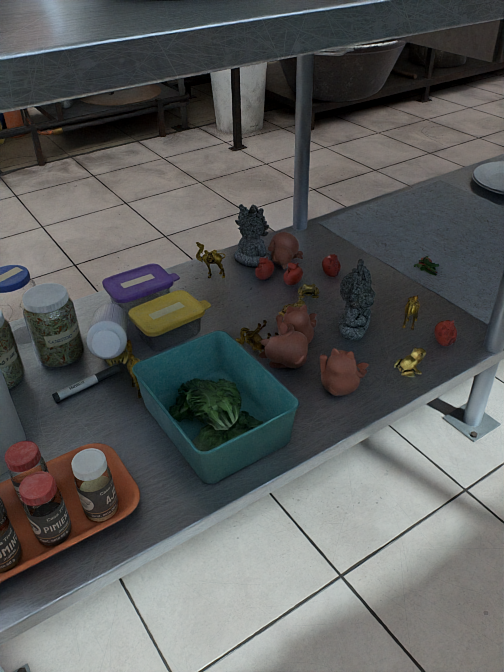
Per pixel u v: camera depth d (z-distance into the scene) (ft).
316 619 3.293
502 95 10.908
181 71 1.636
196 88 11.611
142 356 4.001
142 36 1.530
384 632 3.227
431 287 4.584
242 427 3.349
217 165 8.486
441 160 8.483
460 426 4.391
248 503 3.140
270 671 3.080
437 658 3.112
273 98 10.002
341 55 8.601
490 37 3.349
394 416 3.571
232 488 3.126
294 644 3.187
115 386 3.770
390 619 3.284
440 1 2.026
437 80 10.568
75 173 8.365
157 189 7.875
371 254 4.996
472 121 9.789
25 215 7.347
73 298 5.868
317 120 9.956
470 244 5.100
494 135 9.254
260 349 3.955
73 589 2.694
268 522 3.797
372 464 4.152
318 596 3.399
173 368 3.620
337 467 4.137
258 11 1.735
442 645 3.165
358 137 9.279
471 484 3.998
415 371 3.788
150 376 3.548
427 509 3.849
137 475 3.206
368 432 3.488
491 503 3.874
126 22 1.643
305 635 3.224
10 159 8.846
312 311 4.373
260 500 3.932
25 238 6.873
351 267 4.849
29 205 7.571
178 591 3.439
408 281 4.668
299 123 4.804
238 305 4.452
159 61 1.587
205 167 8.436
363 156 8.652
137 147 9.121
